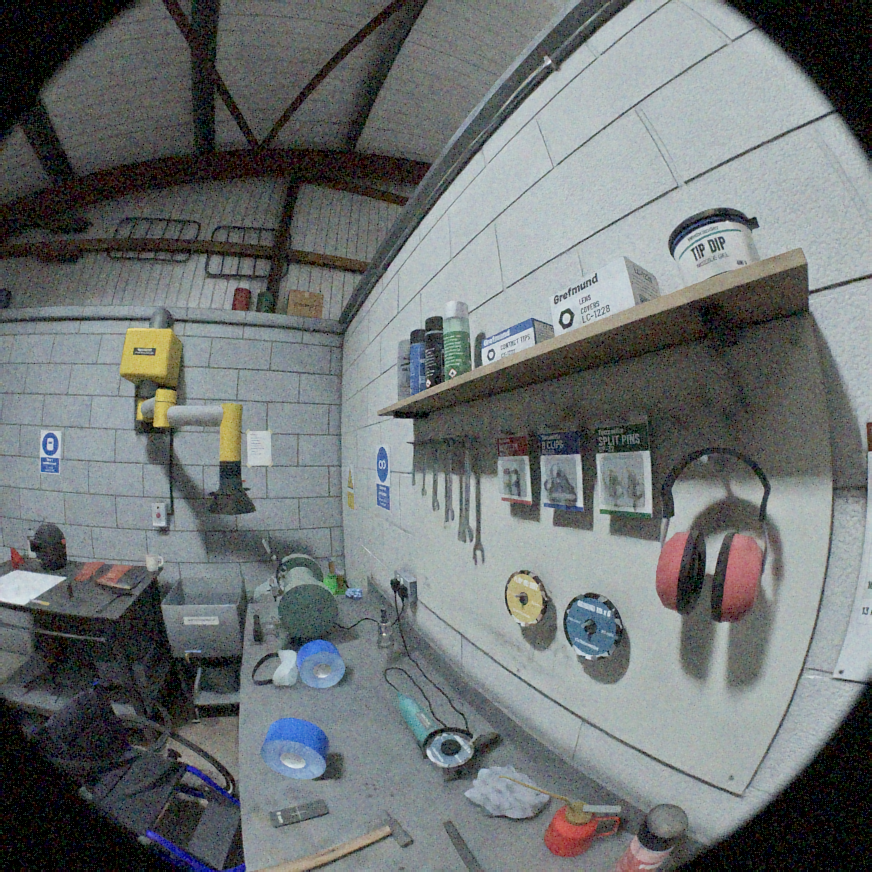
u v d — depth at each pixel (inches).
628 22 10.50
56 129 29.96
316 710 25.52
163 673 46.38
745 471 10.43
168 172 64.66
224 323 76.82
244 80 54.22
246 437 77.54
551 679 19.30
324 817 12.16
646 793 9.58
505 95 24.91
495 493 27.70
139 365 56.17
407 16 44.59
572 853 7.75
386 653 36.20
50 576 34.88
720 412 11.75
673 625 12.39
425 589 39.12
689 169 11.56
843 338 6.22
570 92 17.89
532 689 21.41
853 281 5.34
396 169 105.66
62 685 26.54
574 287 15.56
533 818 11.92
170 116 53.37
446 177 36.41
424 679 32.68
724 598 7.98
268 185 91.70
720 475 11.59
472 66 69.58
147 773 16.81
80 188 48.83
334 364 91.29
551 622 20.43
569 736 16.79
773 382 9.27
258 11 33.61
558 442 20.11
